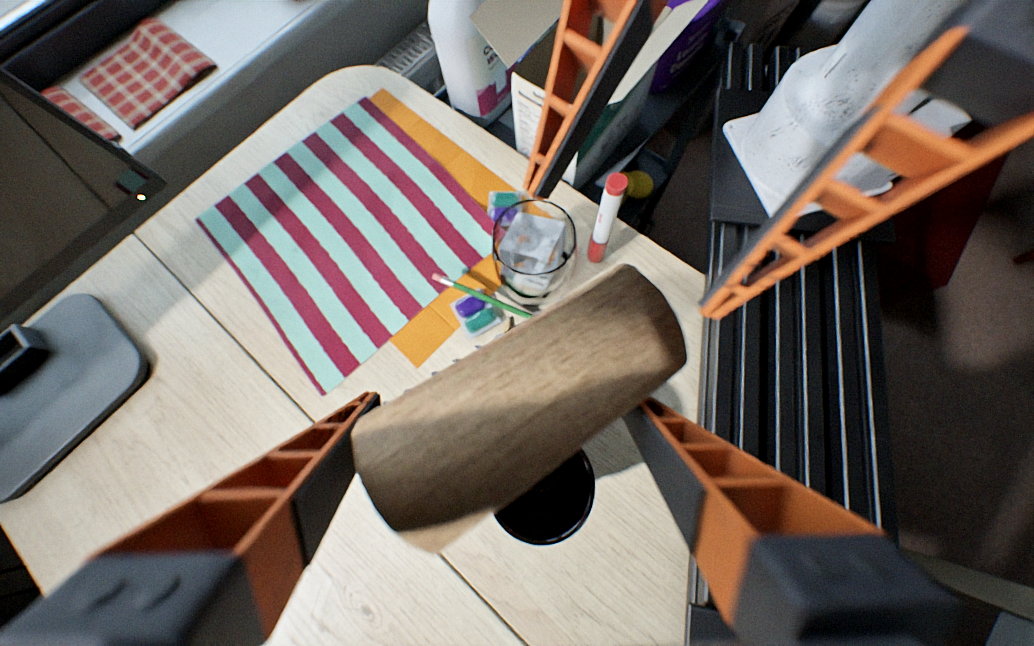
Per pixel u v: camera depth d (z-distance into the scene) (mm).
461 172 476
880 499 310
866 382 340
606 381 106
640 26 92
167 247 468
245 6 590
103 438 402
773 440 333
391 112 511
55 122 282
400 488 89
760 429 356
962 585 474
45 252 323
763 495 79
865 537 64
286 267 449
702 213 1275
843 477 318
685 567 338
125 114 530
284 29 570
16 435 395
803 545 62
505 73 512
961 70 73
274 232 464
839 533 65
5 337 413
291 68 619
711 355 362
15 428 397
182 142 566
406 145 492
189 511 71
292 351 417
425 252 444
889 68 271
